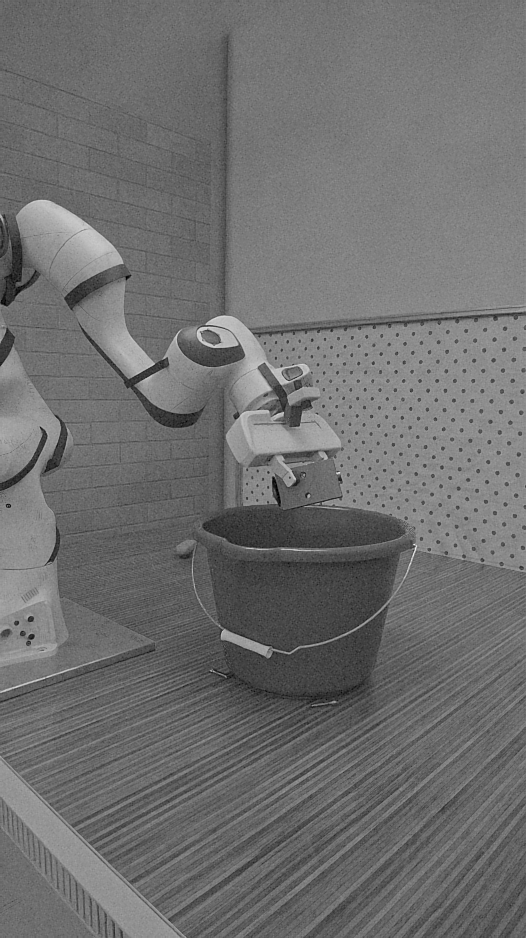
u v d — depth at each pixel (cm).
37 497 98.8
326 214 206.9
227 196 240.1
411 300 186.7
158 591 138.7
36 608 100.1
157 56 212.5
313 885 54.9
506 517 159.6
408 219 185.3
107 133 202.0
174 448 234.3
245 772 72.0
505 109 161.9
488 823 63.2
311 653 86.1
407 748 77.4
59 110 189.5
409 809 65.5
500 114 162.9
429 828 62.5
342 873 56.3
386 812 65.1
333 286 207.1
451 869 56.8
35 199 187.1
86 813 64.1
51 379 196.7
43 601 100.7
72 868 56.7
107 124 201.7
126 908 52.2
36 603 100.1
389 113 186.9
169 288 225.8
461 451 167.2
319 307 212.0
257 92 224.9
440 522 173.1
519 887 54.4
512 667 101.1
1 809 67.5
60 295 196.1
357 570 84.2
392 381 180.7
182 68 220.4
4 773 71.1
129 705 87.4
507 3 158.8
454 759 74.9
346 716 85.2
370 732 81.1
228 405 248.2
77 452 205.6
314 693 88.2
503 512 160.1
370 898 53.4
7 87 177.5
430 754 76.0
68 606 123.2
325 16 200.7
